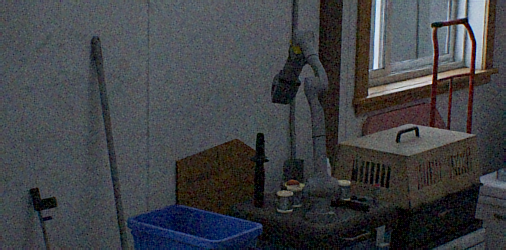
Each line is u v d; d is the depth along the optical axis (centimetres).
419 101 566.6
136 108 419.1
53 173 393.3
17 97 376.9
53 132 390.7
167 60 427.8
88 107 401.2
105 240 416.5
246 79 463.9
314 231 399.5
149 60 420.7
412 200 447.6
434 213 462.3
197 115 444.7
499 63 623.4
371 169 490.8
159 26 422.1
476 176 485.1
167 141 433.9
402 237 452.3
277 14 473.1
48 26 382.6
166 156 434.7
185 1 430.7
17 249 385.9
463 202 479.7
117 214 401.7
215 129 453.8
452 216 475.3
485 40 605.7
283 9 475.6
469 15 608.9
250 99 467.6
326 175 408.5
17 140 379.4
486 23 604.0
